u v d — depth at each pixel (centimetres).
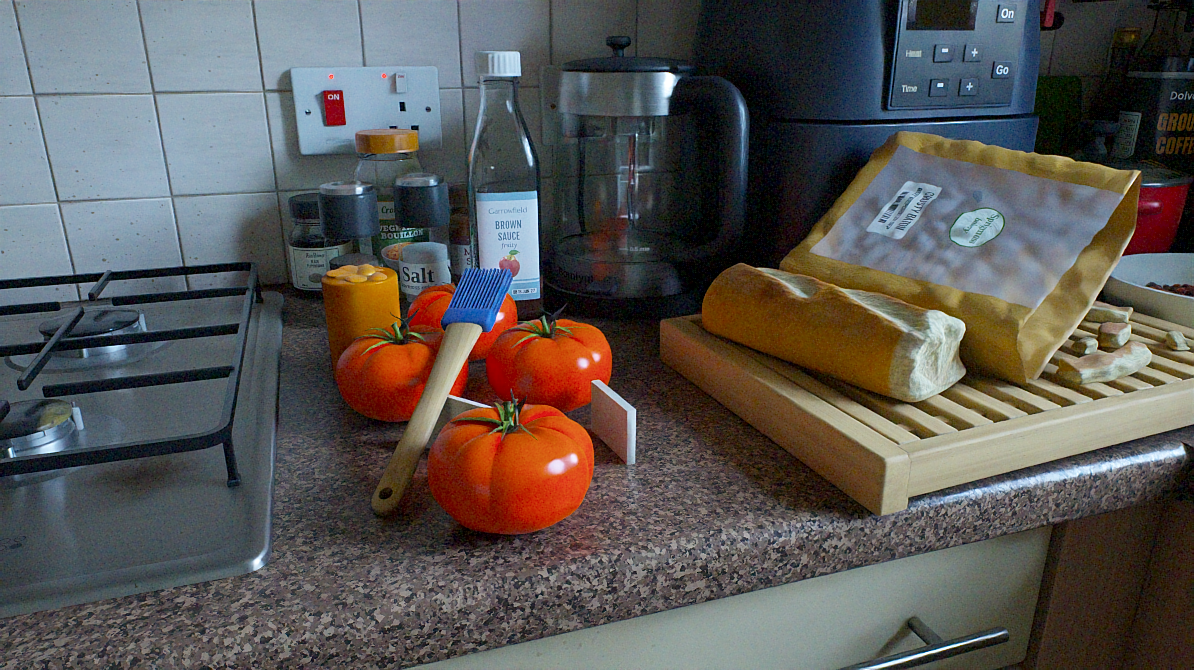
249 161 86.2
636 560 43.6
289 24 83.4
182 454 53.3
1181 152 102.2
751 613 51.1
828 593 52.7
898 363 51.5
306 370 67.6
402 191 76.8
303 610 39.2
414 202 76.9
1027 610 60.0
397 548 44.0
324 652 39.1
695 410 60.3
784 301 58.4
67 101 79.5
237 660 37.8
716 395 61.5
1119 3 114.8
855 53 70.2
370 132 83.0
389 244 83.9
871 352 52.7
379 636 39.7
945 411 51.9
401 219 77.9
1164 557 61.1
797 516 47.0
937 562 55.0
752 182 78.9
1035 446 50.1
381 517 46.8
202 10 80.7
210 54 82.1
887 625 55.4
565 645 47.3
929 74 71.9
